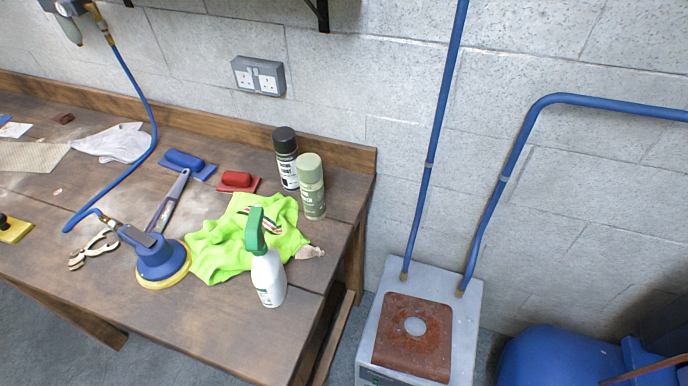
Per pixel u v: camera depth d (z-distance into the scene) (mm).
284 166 1009
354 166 1127
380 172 1160
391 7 777
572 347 1046
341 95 994
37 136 1325
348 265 1480
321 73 965
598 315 1299
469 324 1181
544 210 1037
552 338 1082
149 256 846
